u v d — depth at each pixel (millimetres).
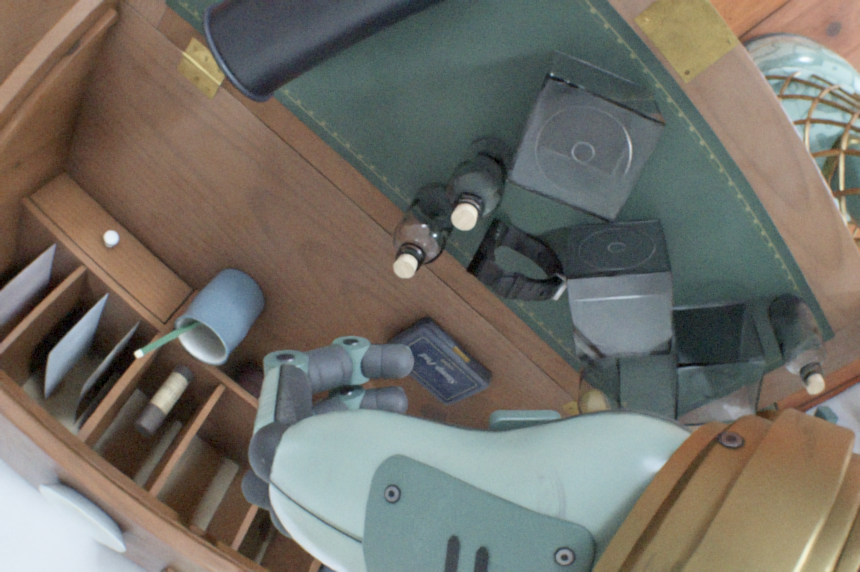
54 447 346
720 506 52
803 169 333
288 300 553
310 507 94
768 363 451
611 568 57
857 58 805
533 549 72
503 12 326
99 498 360
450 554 78
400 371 165
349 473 90
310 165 442
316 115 409
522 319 492
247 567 418
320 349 158
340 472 91
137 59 407
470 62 355
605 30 317
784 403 1434
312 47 288
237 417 589
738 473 55
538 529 72
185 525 403
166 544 378
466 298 493
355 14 274
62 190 503
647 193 384
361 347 163
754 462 53
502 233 412
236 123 430
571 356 506
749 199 362
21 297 478
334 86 390
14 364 437
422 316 520
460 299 495
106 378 566
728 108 325
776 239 374
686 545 51
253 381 623
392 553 83
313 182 452
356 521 88
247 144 442
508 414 96
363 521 87
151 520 377
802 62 728
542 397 552
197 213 508
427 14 339
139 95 432
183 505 592
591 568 69
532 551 72
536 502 74
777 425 58
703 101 328
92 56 402
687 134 346
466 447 87
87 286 514
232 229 510
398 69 370
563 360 512
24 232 490
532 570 72
